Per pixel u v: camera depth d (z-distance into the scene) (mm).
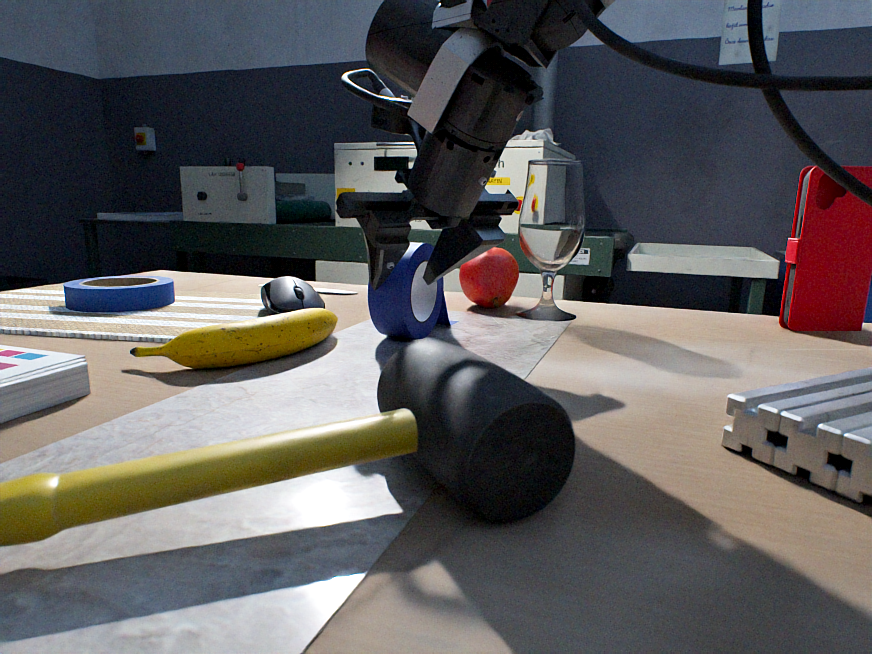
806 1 2363
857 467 266
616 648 179
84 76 3577
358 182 2282
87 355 489
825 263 619
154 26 3459
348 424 256
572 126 2761
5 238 3237
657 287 2768
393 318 528
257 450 236
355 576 210
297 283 647
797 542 237
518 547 230
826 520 254
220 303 708
